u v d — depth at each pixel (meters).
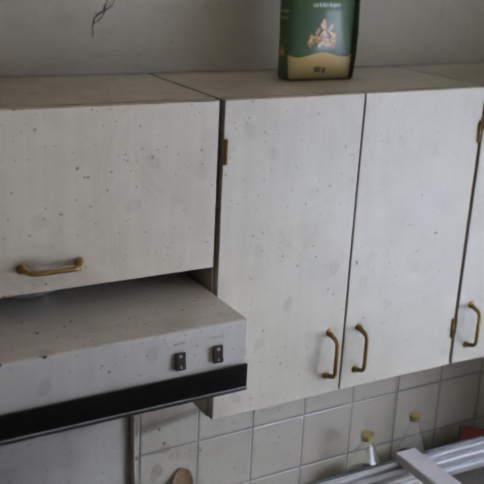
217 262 1.624
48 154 1.402
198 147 1.528
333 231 1.730
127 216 1.502
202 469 2.161
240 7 1.845
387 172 1.751
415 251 1.852
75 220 1.458
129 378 1.438
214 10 1.819
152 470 2.088
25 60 1.664
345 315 1.814
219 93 1.581
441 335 1.967
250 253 1.649
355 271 1.788
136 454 2.051
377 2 2.007
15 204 1.400
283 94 1.604
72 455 1.872
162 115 1.477
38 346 1.383
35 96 1.462
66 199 1.439
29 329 1.441
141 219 1.517
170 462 2.107
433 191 1.826
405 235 1.825
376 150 1.721
